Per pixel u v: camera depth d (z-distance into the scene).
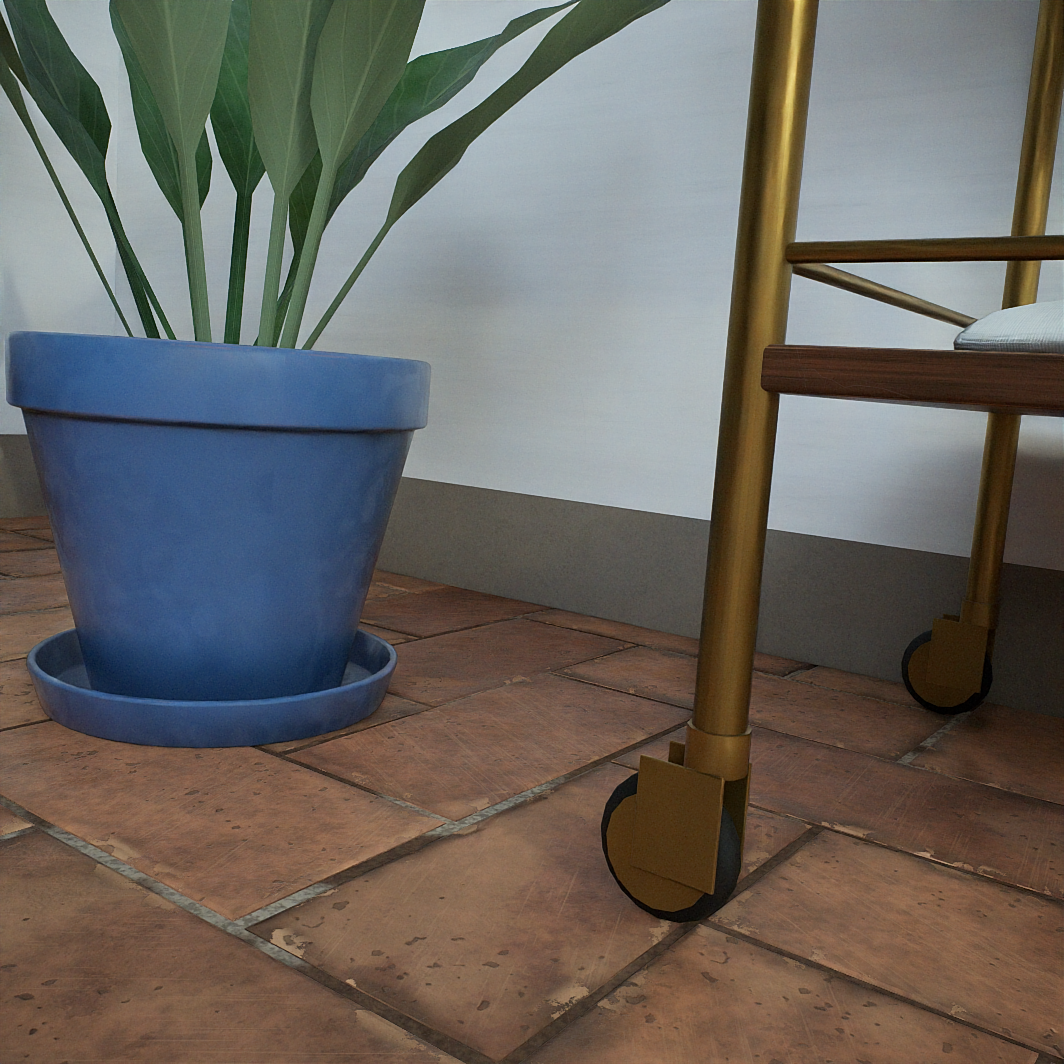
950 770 0.658
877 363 0.371
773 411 0.401
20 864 0.456
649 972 0.404
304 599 0.633
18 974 0.375
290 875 0.461
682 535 0.969
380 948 0.408
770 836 0.539
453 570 1.137
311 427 0.585
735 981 0.401
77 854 0.468
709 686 0.415
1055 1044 0.376
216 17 0.545
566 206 1.020
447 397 1.126
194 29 0.547
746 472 0.401
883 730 0.732
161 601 0.605
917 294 0.832
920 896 0.484
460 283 1.105
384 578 1.157
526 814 0.546
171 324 1.401
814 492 0.893
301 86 0.599
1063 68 0.703
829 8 0.858
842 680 0.858
